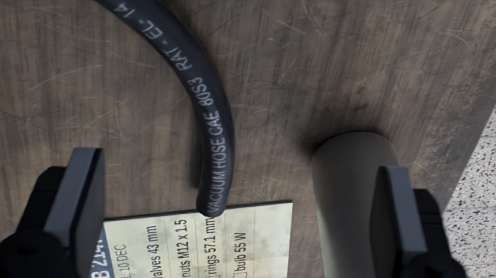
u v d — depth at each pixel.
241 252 0.690
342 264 0.541
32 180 0.584
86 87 0.526
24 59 0.501
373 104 0.582
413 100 0.585
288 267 0.724
